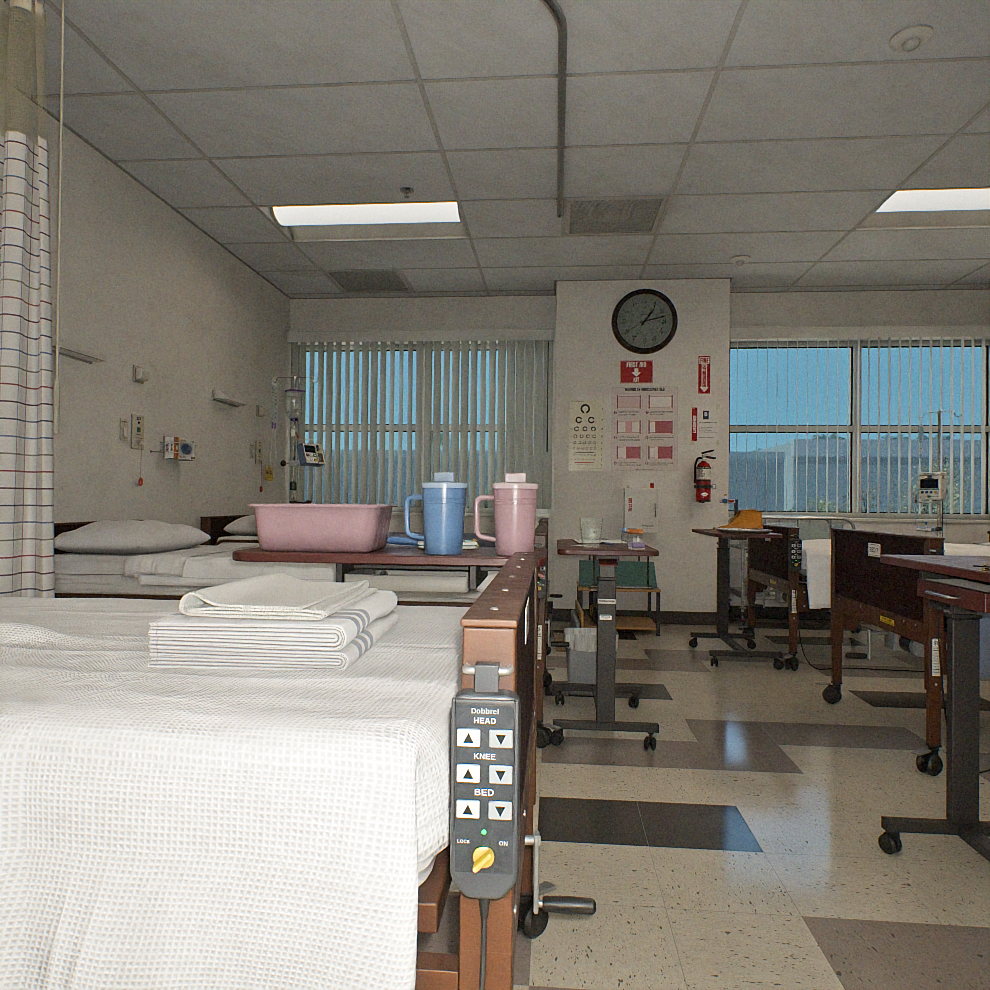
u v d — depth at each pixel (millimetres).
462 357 6209
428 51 2848
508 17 2642
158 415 4289
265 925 691
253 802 699
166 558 2950
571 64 2922
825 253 5077
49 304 2523
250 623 987
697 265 5372
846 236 4751
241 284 5397
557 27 2662
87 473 3644
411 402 6202
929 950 1545
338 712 788
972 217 4530
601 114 3295
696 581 5665
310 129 3459
